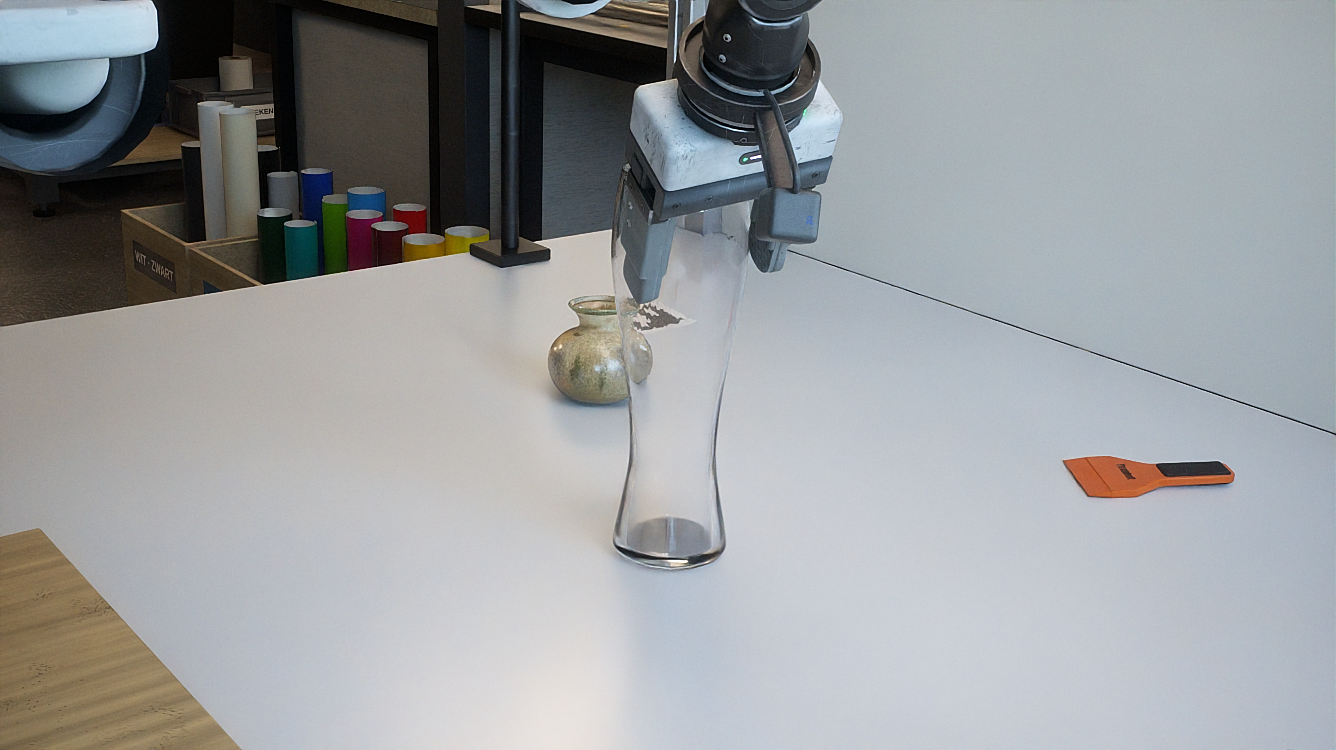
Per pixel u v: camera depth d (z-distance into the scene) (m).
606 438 1.130
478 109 3.103
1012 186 1.392
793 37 0.715
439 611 0.879
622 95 3.327
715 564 0.946
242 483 1.033
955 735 0.777
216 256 3.344
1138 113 1.276
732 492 1.048
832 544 0.978
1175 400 1.249
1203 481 1.079
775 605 0.899
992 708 0.802
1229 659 0.859
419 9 3.146
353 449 1.094
